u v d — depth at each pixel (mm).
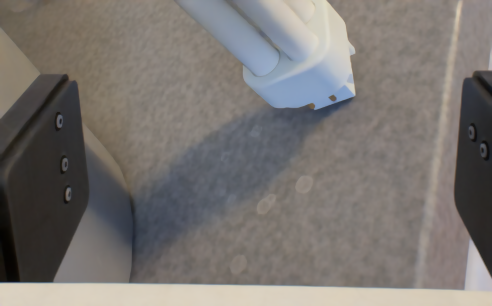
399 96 218
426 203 189
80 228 220
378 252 189
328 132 227
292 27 195
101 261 226
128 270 241
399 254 184
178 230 244
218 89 280
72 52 386
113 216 243
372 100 224
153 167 275
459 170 124
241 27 198
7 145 97
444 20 225
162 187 264
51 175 110
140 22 357
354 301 57
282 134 240
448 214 195
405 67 224
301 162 227
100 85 343
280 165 232
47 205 108
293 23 195
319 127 231
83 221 222
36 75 240
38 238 104
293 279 201
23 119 105
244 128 255
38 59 410
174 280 230
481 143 110
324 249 200
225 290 59
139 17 361
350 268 191
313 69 201
